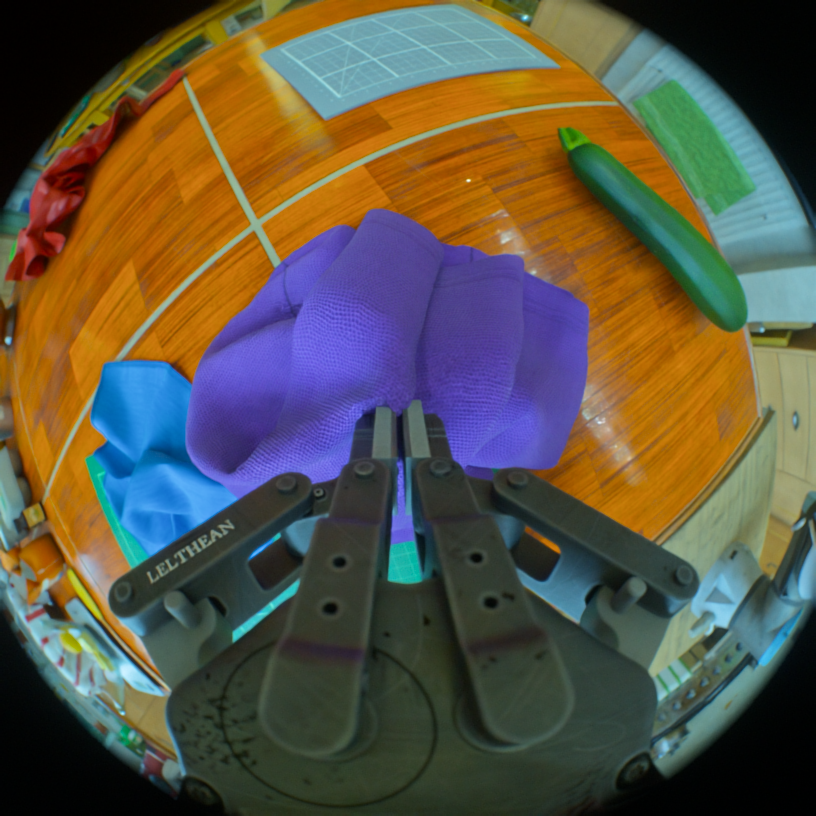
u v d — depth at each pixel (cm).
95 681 20.2
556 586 6.3
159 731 59.4
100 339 17.6
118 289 17.0
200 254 16.9
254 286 17.4
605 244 17.0
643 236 15.0
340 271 12.3
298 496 6.8
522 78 14.4
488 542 5.2
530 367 14.6
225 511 6.2
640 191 12.7
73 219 15.1
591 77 13.7
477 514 6.4
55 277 16.1
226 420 14.7
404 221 15.5
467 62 14.0
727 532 23.4
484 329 13.4
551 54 13.2
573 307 16.7
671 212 12.6
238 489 15.7
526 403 13.1
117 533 20.0
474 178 16.4
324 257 15.1
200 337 17.8
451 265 17.2
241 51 12.6
